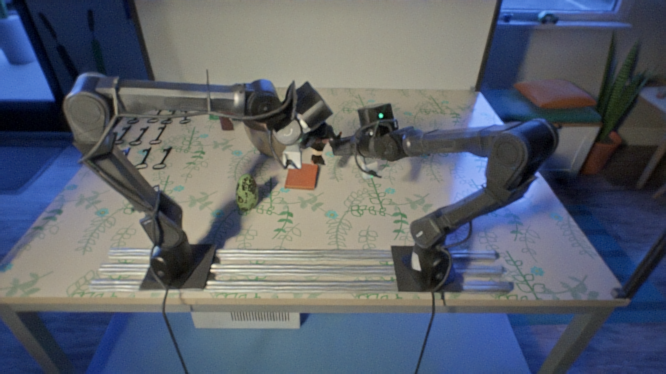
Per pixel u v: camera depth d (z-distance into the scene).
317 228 1.054
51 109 2.769
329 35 1.636
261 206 1.121
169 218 0.807
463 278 0.930
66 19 2.348
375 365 1.305
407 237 1.034
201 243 1.002
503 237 1.042
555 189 2.481
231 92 0.687
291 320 1.376
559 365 1.079
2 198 2.303
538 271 0.952
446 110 1.620
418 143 0.762
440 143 0.715
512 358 1.334
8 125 2.838
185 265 0.880
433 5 1.570
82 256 0.960
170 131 1.441
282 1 1.556
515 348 1.363
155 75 1.732
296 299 0.880
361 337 1.384
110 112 0.649
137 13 1.574
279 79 1.748
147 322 1.414
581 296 0.896
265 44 1.656
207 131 1.446
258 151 1.347
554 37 2.458
